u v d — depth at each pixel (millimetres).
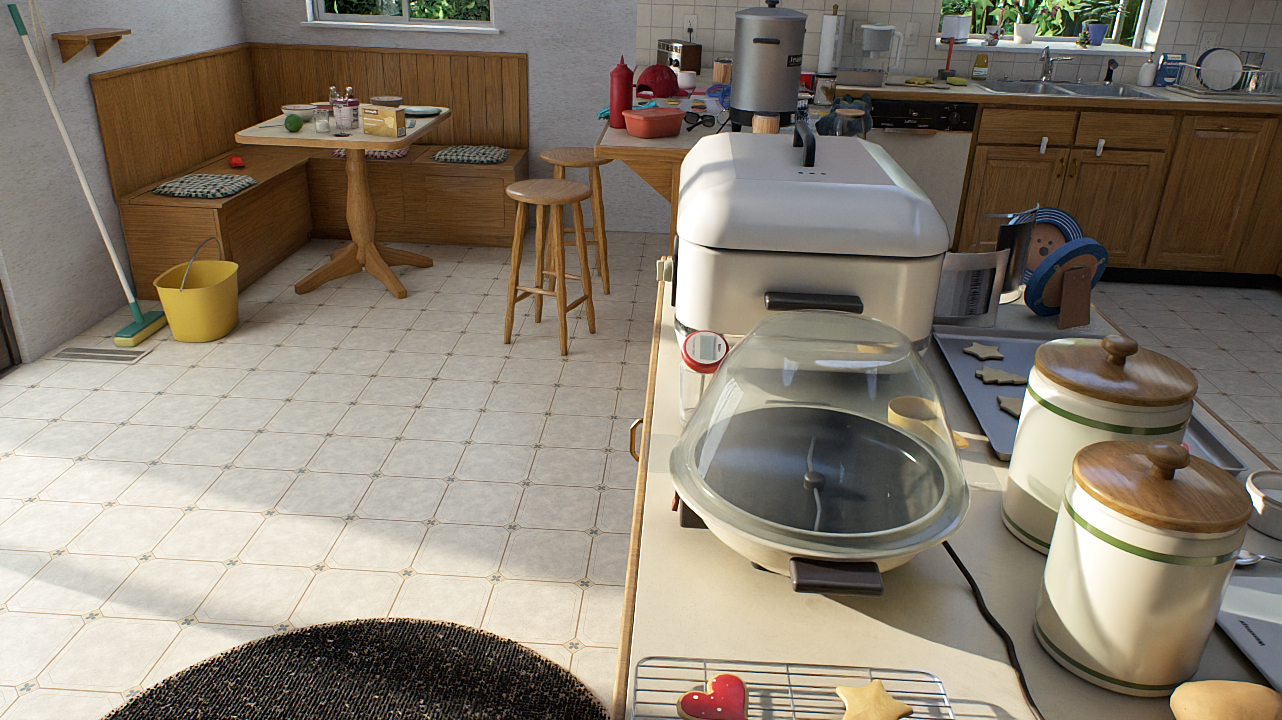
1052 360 947
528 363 3580
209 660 2060
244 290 4218
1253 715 712
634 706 742
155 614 2203
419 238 4940
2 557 2385
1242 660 839
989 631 863
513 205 4809
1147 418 883
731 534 853
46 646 2096
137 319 3684
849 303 1224
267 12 4917
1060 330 1571
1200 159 4355
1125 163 4380
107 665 2047
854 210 1230
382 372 3466
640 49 4875
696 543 976
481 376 3460
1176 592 743
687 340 1133
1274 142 4325
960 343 1502
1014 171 4425
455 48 4935
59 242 3571
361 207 4221
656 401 1279
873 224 1224
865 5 4727
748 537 844
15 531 2489
